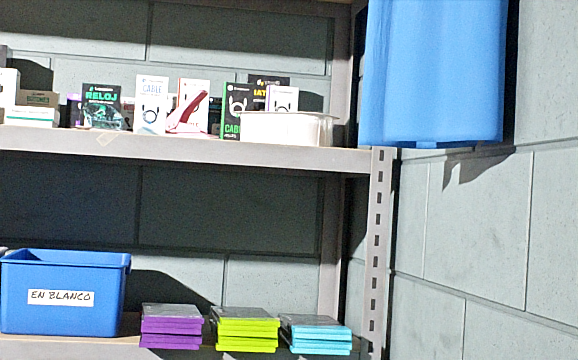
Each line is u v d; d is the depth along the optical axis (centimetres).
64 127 193.2
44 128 151.9
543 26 106.0
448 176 136.4
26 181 191.9
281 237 200.2
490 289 117.0
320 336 154.9
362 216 189.6
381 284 160.3
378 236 160.3
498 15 111.1
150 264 195.7
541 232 103.1
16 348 150.9
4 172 191.2
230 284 198.4
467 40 112.2
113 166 194.7
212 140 156.2
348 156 159.9
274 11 199.4
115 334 157.8
